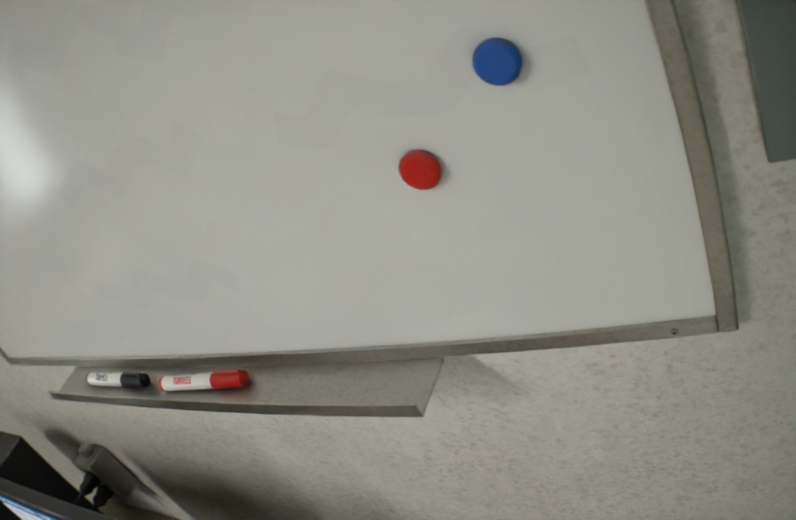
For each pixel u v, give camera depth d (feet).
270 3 1.309
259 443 2.761
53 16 1.513
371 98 1.390
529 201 1.429
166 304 2.199
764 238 1.317
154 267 2.078
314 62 1.375
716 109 1.177
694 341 1.580
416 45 1.272
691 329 1.486
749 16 0.984
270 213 1.724
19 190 2.092
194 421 2.858
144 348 2.477
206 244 1.902
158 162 1.742
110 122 1.704
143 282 2.162
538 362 1.823
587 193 1.364
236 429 2.749
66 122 1.767
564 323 1.632
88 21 1.490
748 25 0.995
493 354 1.862
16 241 2.334
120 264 2.144
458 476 2.385
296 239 1.756
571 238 1.455
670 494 2.055
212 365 2.336
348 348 1.988
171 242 1.957
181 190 1.785
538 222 1.458
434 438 2.257
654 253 1.401
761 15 0.973
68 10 1.485
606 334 1.590
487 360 1.888
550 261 1.518
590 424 1.933
